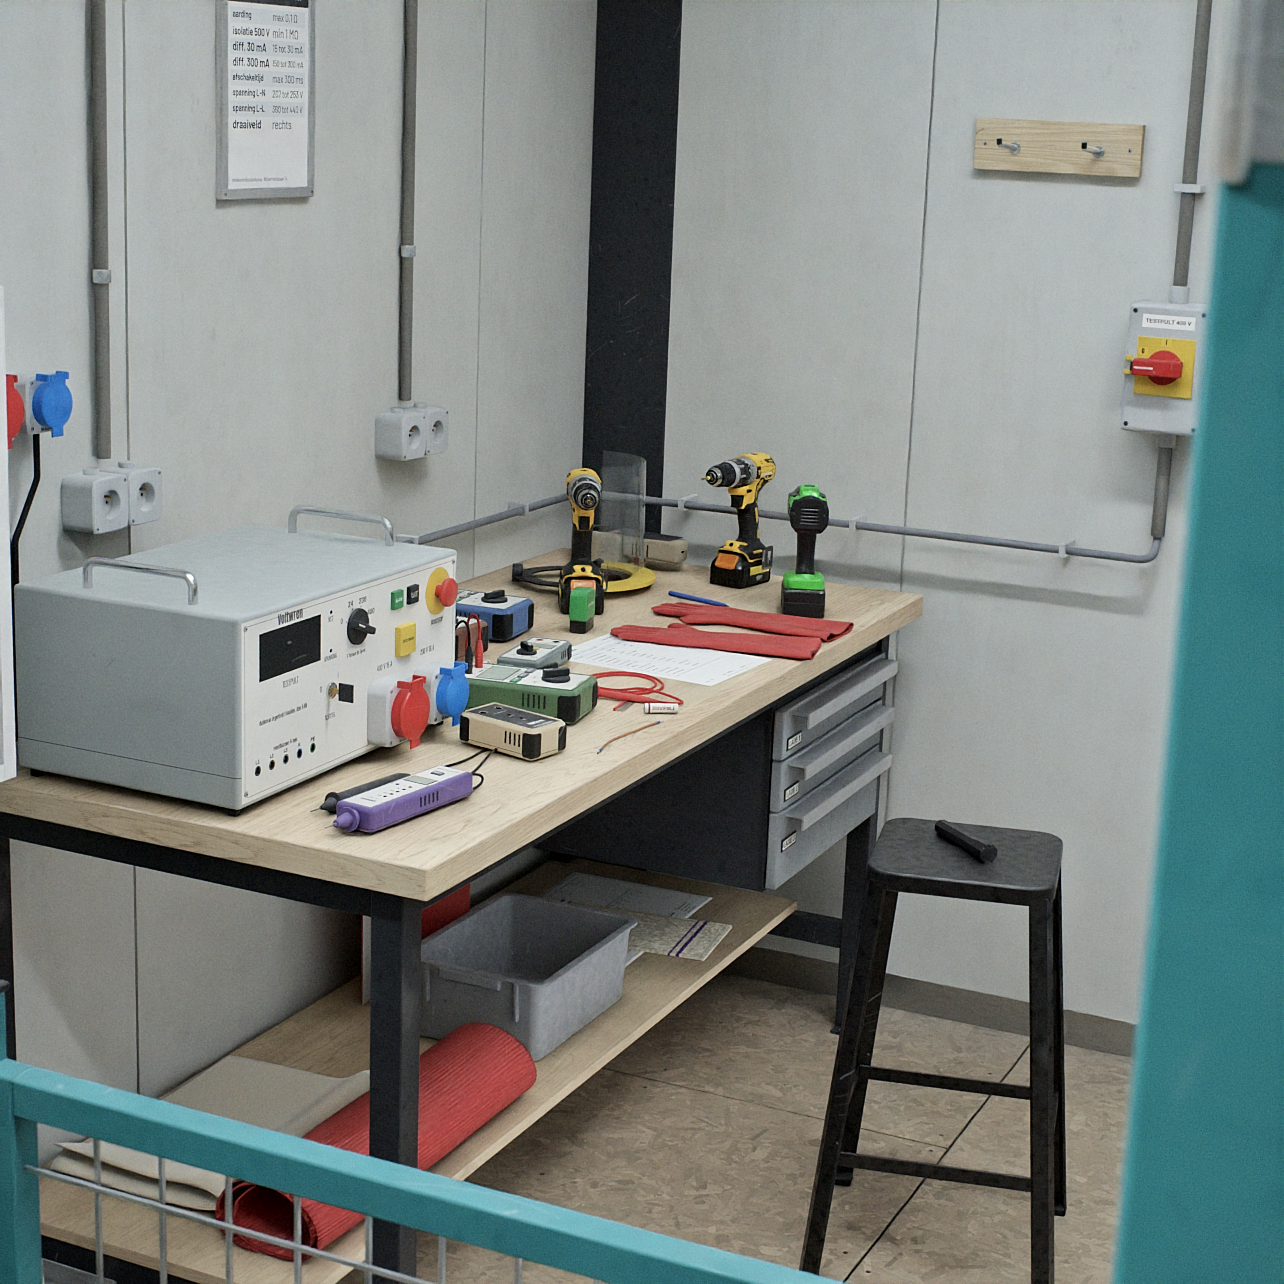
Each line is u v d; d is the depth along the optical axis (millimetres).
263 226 3394
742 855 3752
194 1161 1352
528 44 4057
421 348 3861
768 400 4283
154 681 2722
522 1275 3354
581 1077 3522
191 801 2775
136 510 3117
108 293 3050
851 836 4214
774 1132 3859
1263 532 436
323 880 2680
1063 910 4226
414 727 2960
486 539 4163
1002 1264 3441
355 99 3573
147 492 3156
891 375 4169
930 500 4183
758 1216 3563
